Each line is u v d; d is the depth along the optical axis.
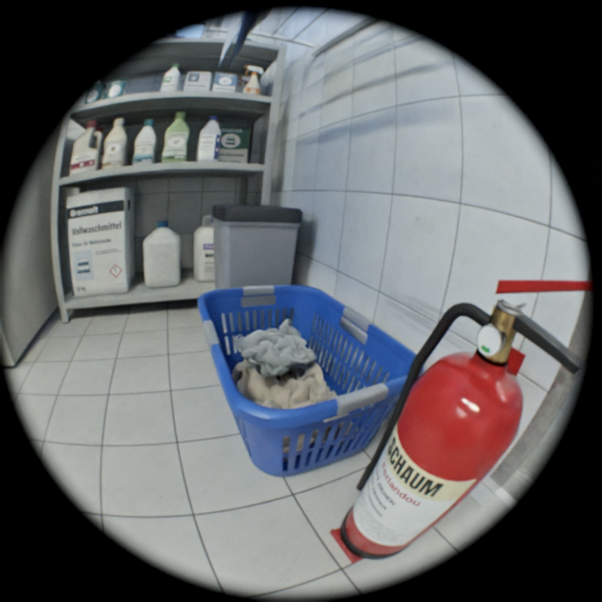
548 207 0.250
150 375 0.743
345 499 0.430
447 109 0.380
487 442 0.162
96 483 0.340
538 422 0.273
